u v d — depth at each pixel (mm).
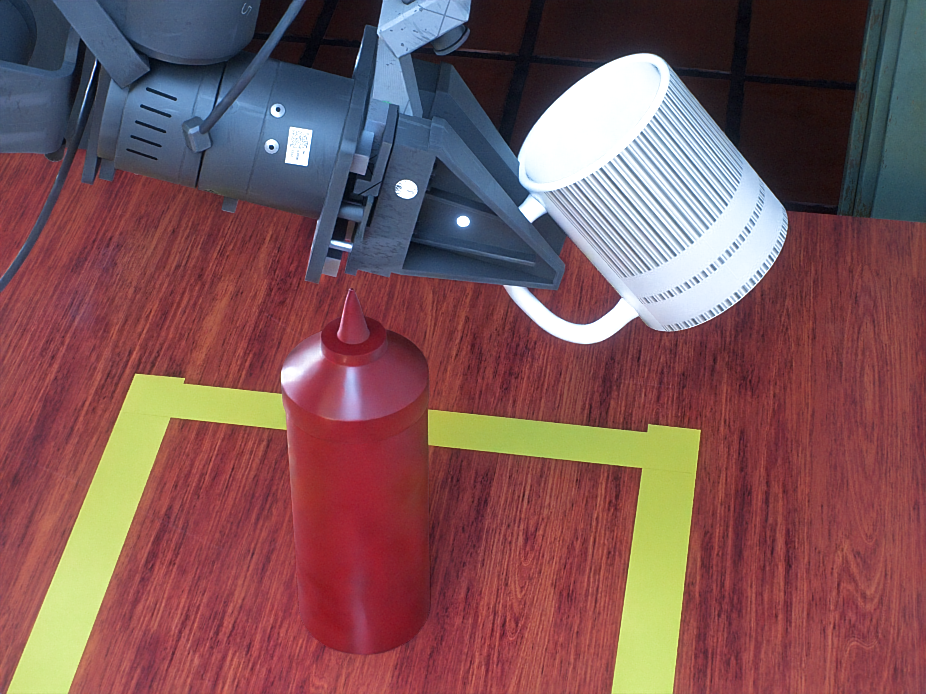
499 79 3376
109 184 1547
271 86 842
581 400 1356
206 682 1165
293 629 1197
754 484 1294
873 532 1261
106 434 1328
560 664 1176
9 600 1214
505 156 887
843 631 1197
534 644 1188
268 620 1202
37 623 1199
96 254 1479
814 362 1388
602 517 1270
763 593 1221
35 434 1328
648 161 852
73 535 1256
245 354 1392
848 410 1349
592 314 1427
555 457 1312
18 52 843
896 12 1686
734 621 1203
